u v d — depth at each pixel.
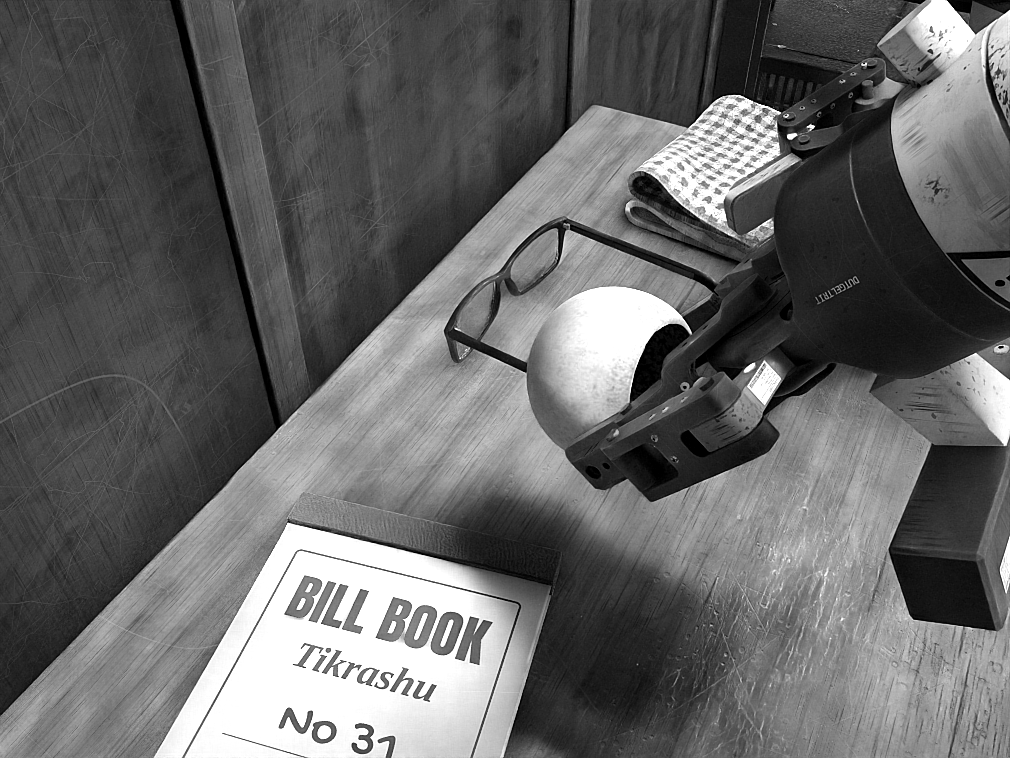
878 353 0.272
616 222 0.685
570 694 0.423
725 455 0.281
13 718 0.414
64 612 0.463
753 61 1.256
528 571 0.453
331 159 0.538
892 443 0.531
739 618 0.451
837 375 0.571
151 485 0.491
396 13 0.548
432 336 0.595
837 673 0.430
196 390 0.498
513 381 0.566
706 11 1.102
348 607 0.443
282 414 0.568
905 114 0.249
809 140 0.423
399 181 0.612
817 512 0.496
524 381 0.566
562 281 0.635
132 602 0.456
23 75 0.349
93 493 0.454
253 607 0.443
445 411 0.548
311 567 0.459
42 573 0.441
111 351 0.434
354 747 0.394
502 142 0.730
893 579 0.467
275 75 0.473
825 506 0.499
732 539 0.484
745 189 0.418
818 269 0.268
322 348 0.595
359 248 0.596
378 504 0.499
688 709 0.418
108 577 0.484
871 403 0.554
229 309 0.500
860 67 0.445
